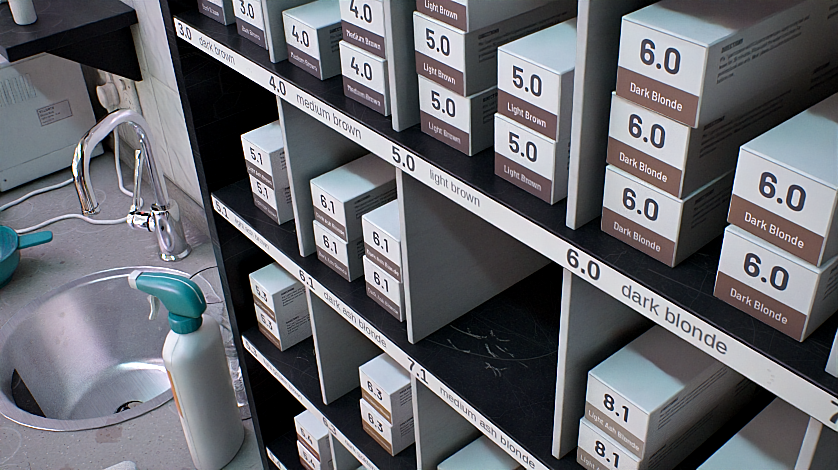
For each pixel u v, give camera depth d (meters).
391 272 0.607
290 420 0.979
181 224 1.358
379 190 0.642
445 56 0.461
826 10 0.380
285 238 0.716
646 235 0.398
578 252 0.413
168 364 0.925
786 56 0.374
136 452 1.054
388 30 0.477
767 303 0.355
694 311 0.370
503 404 0.555
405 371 0.716
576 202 0.414
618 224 0.409
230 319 0.877
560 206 0.439
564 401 0.490
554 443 0.513
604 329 0.484
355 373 0.795
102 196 1.538
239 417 1.042
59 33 1.241
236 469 1.025
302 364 0.833
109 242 1.420
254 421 0.959
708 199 0.389
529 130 0.431
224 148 0.770
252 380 0.914
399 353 0.608
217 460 1.014
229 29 0.653
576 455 0.519
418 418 0.648
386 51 0.503
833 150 0.332
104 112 1.647
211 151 0.762
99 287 1.342
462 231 0.587
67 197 1.541
